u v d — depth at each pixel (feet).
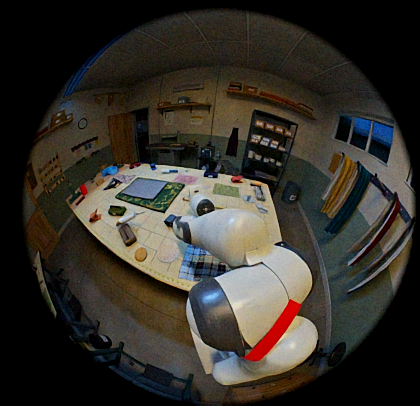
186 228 0.911
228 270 1.662
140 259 1.500
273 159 7.277
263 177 7.817
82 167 4.257
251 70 3.840
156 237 1.931
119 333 1.139
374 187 1.479
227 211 0.639
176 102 6.293
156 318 2.308
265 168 8.722
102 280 2.504
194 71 4.350
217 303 0.273
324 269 3.843
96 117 3.528
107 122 4.976
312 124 5.240
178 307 2.862
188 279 1.466
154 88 5.245
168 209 2.537
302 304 2.887
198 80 4.749
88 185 2.975
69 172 3.006
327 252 4.121
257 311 0.249
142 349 1.038
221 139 7.982
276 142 6.016
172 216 2.176
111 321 1.367
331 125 3.852
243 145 7.956
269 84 4.339
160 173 3.892
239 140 7.769
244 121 6.743
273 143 6.119
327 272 3.552
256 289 0.311
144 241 1.809
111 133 5.834
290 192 7.927
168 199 2.719
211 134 7.803
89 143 4.094
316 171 6.336
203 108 6.538
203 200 1.342
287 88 4.108
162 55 1.794
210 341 0.189
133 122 7.858
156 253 1.691
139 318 2.066
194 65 3.734
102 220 1.879
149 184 3.084
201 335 0.205
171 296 3.131
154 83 4.879
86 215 1.805
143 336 1.534
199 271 1.590
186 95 5.869
